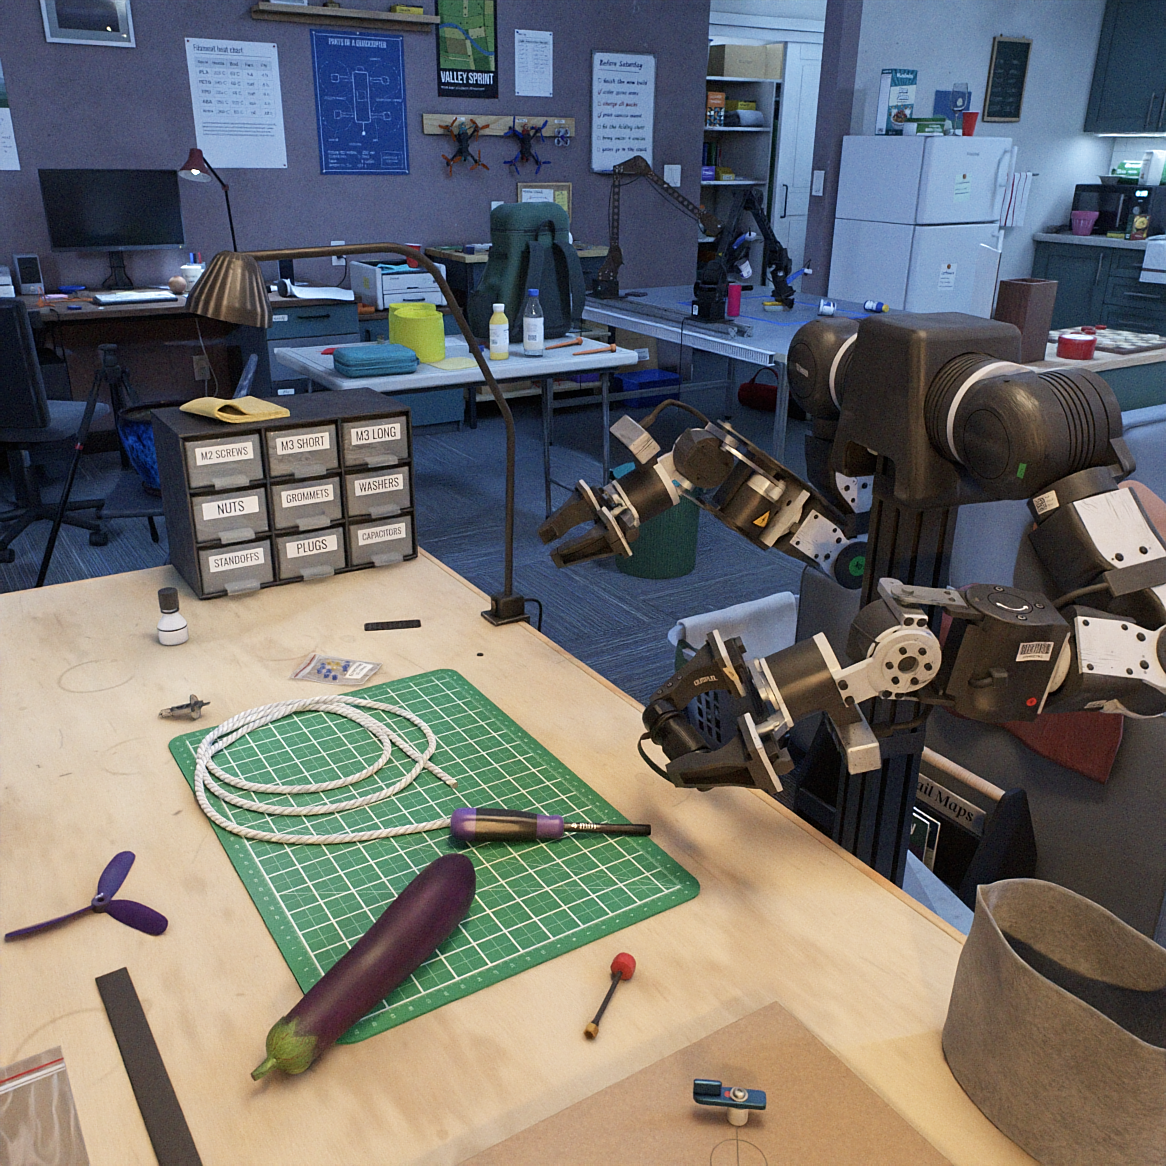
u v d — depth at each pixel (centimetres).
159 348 511.8
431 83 540.3
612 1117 62.9
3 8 440.1
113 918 80.9
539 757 102.0
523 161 579.6
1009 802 178.5
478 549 399.9
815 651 83.8
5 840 89.6
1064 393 89.3
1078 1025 58.6
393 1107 65.5
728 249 419.5
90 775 98.6
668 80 610.7
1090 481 88.2
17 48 446.6
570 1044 70.2
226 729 104.6
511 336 374.2
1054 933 67.9
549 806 94.6
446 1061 68.8
